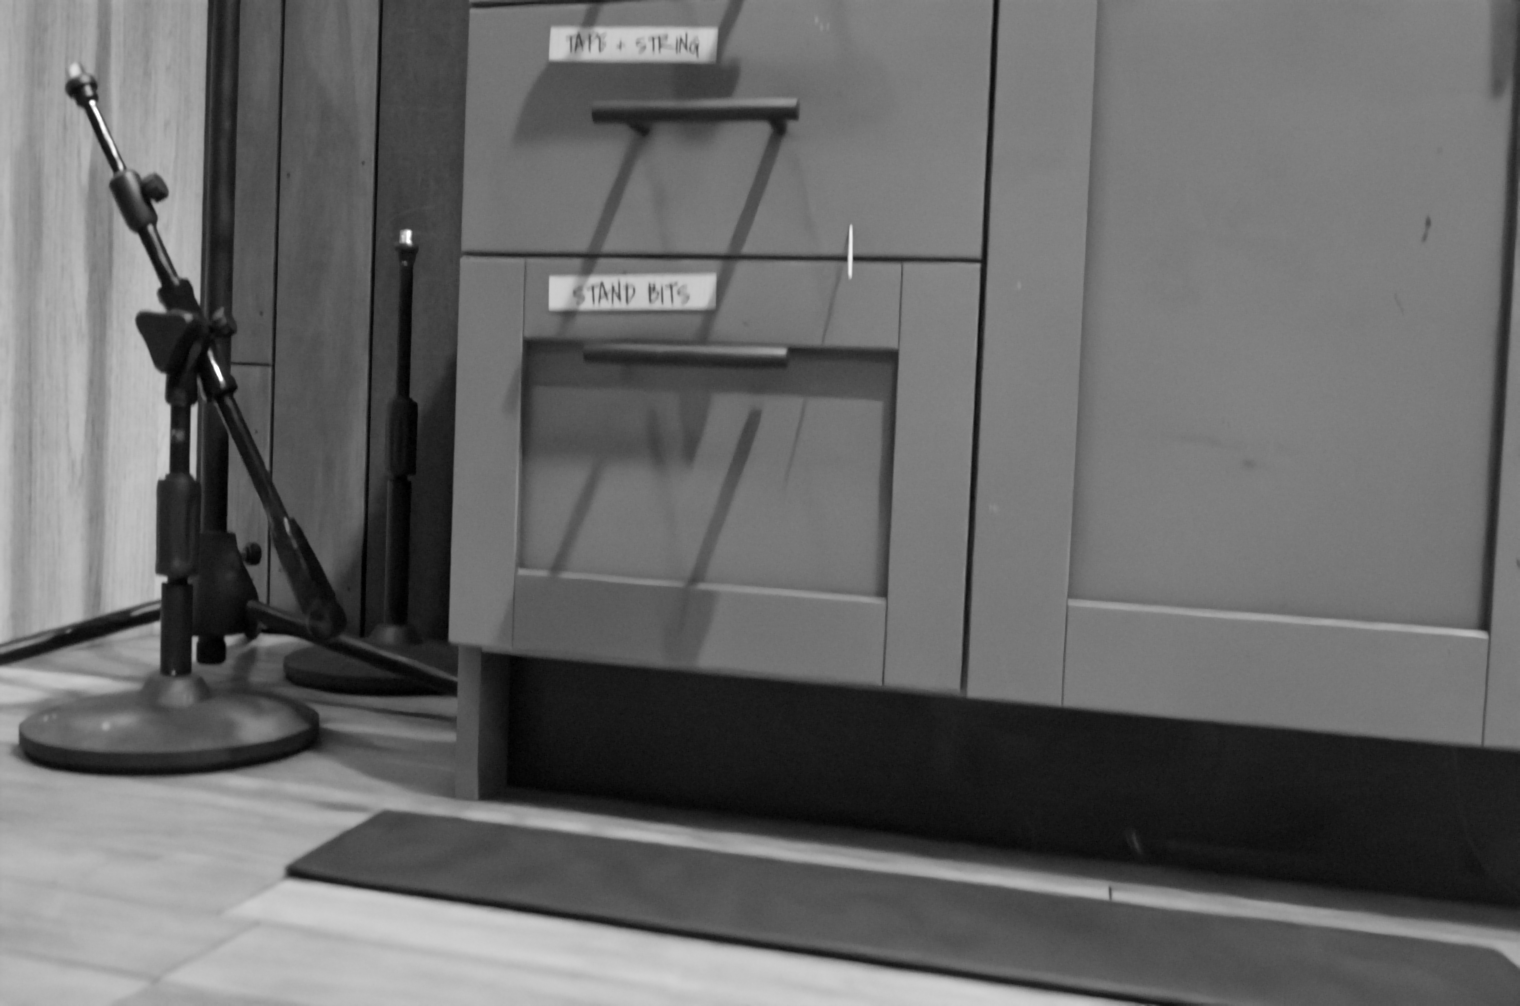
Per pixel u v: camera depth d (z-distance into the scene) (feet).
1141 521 2.645
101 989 1.970
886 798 3.006
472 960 2.160
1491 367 2.470
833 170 2.752
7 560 4.493
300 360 5.326
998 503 2.690
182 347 3.366
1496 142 2.453
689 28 2.818
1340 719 2.538
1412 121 2.489
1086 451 2.667
